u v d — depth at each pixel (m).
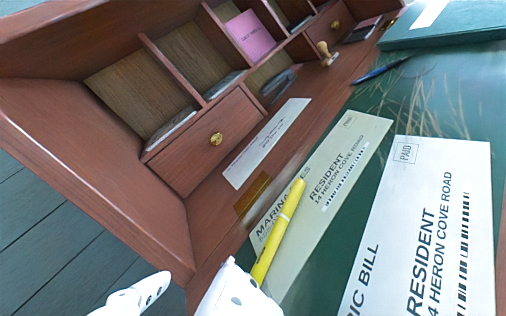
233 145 0.546
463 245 0.166
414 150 0.257
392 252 0.188
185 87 0.506
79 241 0.515
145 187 0.366
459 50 0.368
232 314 0.089
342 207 0.250
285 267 0.228
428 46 0.430
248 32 0.672
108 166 0.318
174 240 0.311
